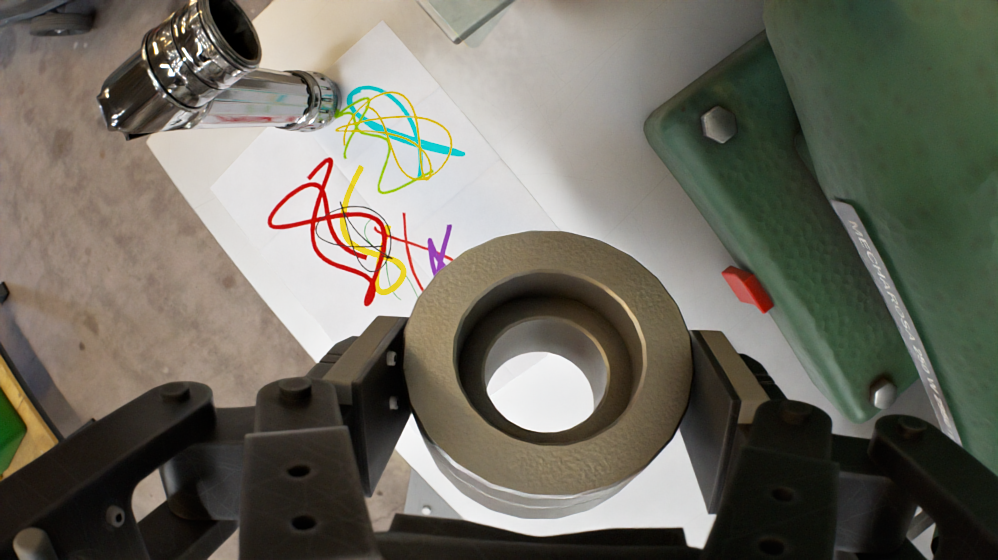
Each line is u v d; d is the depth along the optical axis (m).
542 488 0.103
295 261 0.303
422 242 0.295
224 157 0.292
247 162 0.291
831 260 0.223
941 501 0.059
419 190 0.289
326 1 0.269
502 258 0.125
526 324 0.132
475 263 0.124
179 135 0.291
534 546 0.057
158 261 1.226
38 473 0.056
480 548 0.057
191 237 1.204
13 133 1.176
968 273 0.101
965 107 0.084
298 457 0.060
